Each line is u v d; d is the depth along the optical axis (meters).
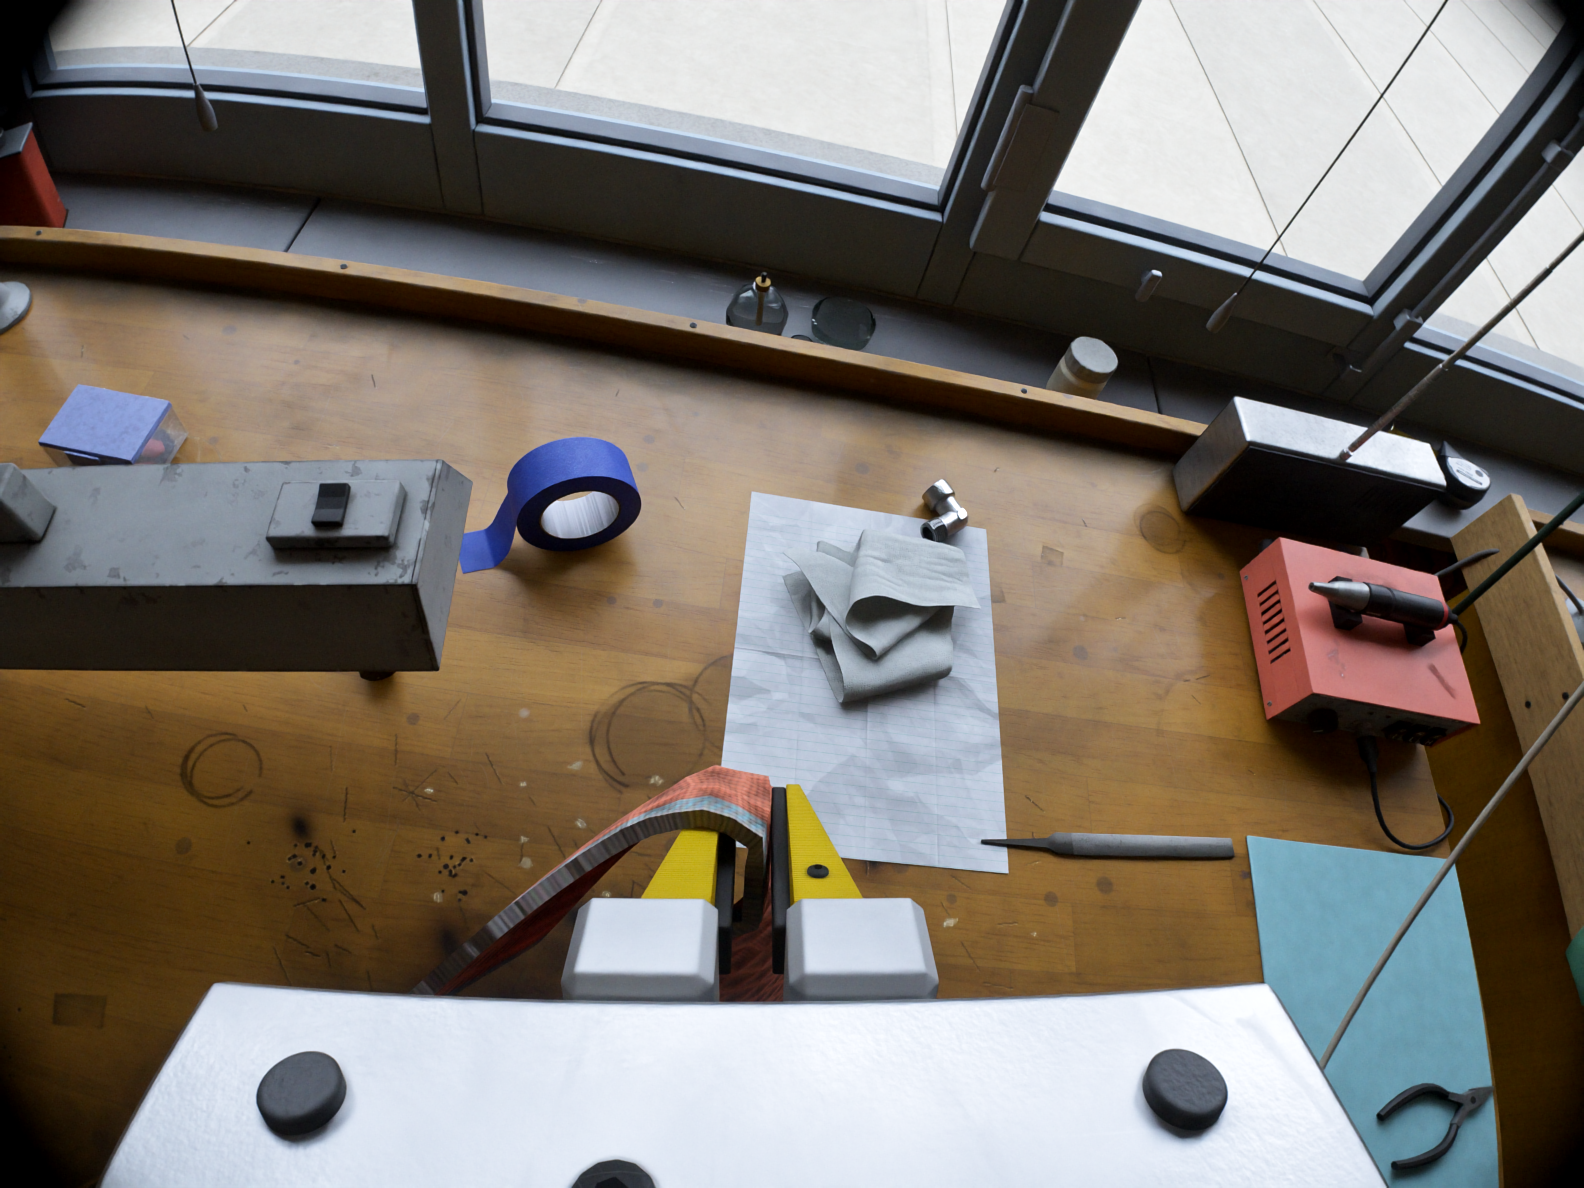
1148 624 0.711
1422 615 0.653
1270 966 0.577
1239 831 0.630
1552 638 0.775
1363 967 0.589
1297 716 0.675
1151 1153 0.053
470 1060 0.058
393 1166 0.050
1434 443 1.069
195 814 0.491
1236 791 0.647
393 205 0.905
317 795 0.514
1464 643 0.700
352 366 0.683
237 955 0.459
